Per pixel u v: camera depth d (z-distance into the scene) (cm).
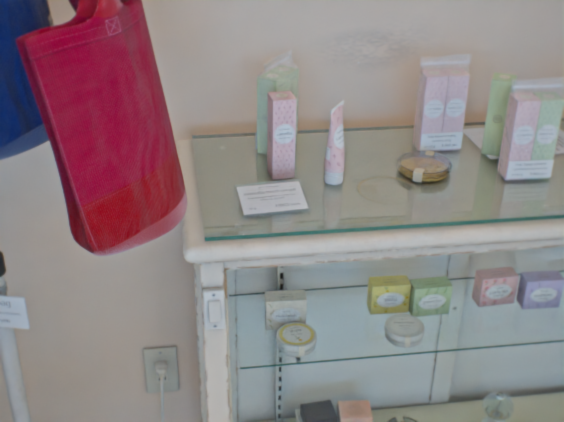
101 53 90.1
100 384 172.8
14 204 149.3
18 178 146.9
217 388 119.5
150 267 160.3
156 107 98.7
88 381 172.0
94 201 94.5
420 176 124.2
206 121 146.7
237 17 138.2
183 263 160.9
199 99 144.5
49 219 151.8
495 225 115.7
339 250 112.2
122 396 175.3
